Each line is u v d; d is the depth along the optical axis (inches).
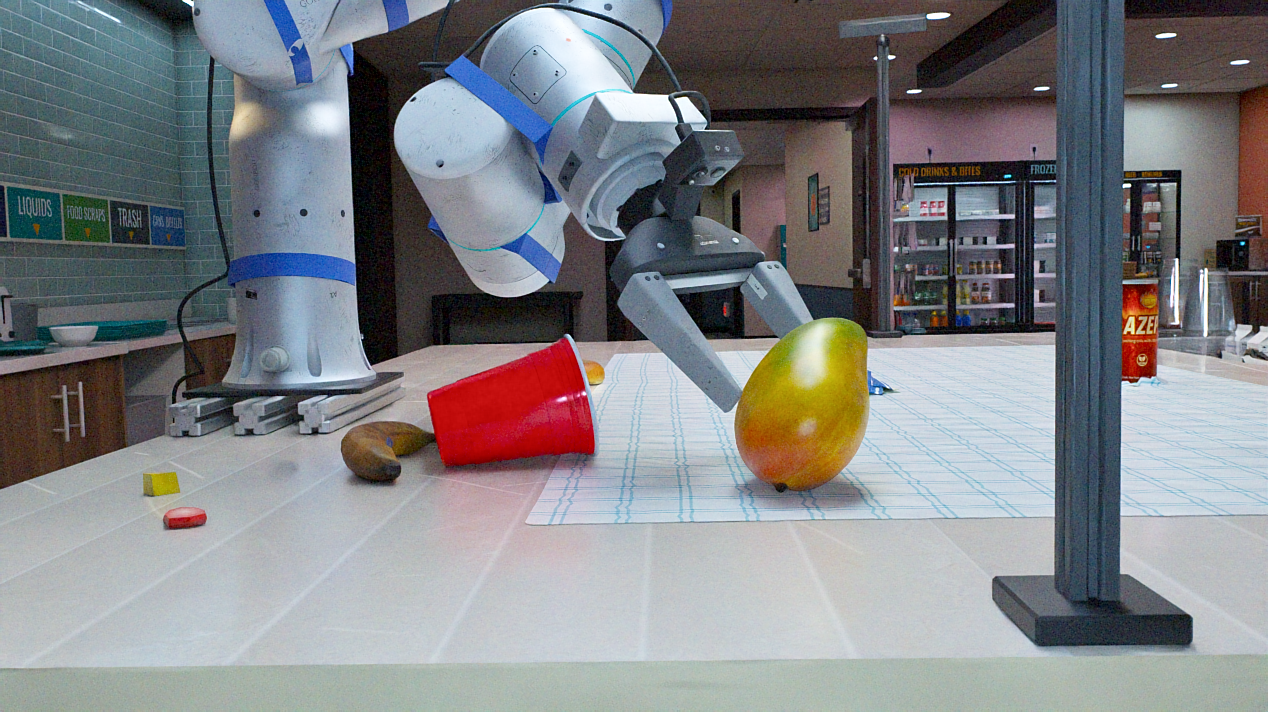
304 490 30.96
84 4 191.02
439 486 31.08
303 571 22.46
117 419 142.04
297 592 20.98
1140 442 35.52
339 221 46.43
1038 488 28.76
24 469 119.70
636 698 16.93
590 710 16.97
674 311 30.57
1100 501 17.73
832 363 28.35
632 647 17.50
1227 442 35.14
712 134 31.92
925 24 85.99
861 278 277.76
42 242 174.26
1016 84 412.84
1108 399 17.53
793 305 33.31
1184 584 20.17
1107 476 17.62
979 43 251.95
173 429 42.03
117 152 202.45
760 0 225.87
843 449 27.57
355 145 279.65
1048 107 444.14
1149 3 304.00
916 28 86.33
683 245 32.65
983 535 24.11
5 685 17.25
